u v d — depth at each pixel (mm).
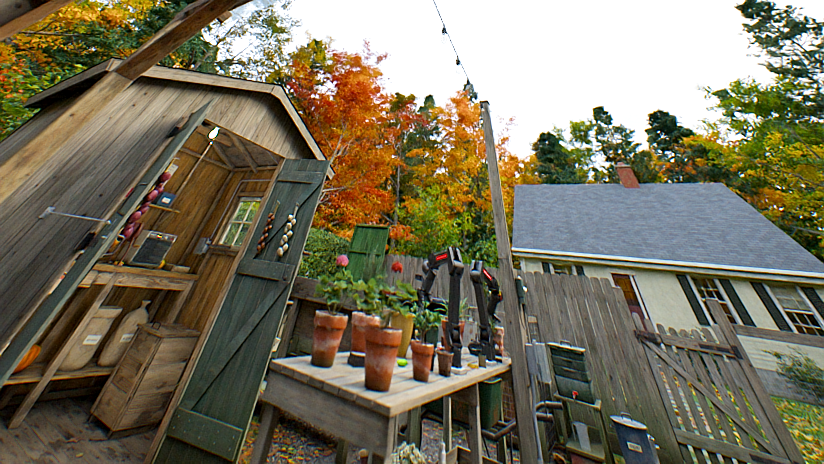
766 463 2671
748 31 24896
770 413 2823
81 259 1542
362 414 837
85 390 2489
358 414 841
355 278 5271
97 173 1811
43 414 2131
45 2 1136
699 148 26163
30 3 1100
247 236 2529
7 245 1460
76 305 2543
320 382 929
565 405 3157
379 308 1116
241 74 16918
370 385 917
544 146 29426
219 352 1944
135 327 2627
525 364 1617
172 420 1752
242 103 2810
